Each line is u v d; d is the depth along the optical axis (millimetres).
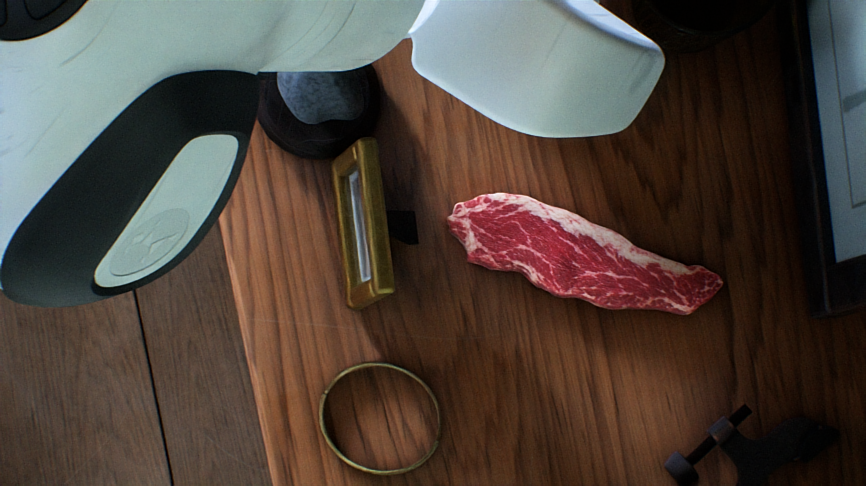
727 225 1092
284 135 1074
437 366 1075
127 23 641
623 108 814
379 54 772
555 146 1093
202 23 665
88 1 627
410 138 1090
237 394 1586
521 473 1069
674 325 1083
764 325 1085
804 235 1081
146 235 709
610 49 782
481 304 1080
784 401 1080
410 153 1089
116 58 653
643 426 1075
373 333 1076
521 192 1089
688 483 1063
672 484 1072
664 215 1091
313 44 730
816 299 1071
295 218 1082
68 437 1576
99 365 1585
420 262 1082
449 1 792
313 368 1072
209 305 1594
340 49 745
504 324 1079
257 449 1581
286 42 721
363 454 1067
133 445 1578
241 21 680
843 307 1043
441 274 1081
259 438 1582
